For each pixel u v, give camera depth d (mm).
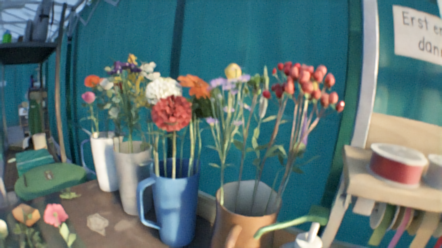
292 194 659
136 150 646
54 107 2999
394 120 275
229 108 279
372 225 260
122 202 580
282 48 598
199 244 493
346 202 288
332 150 571
